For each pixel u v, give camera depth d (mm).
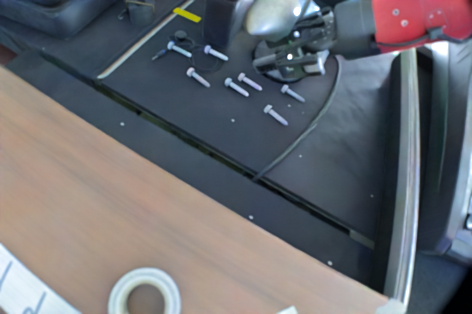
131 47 519
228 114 468
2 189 245
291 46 326
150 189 271
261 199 396
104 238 240
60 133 287
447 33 226
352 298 242
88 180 265
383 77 589
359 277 355
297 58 308
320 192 416
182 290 228
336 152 460
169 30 558
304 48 325
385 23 251
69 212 246
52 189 254
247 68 533
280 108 492
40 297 203
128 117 435
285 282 243
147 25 559
